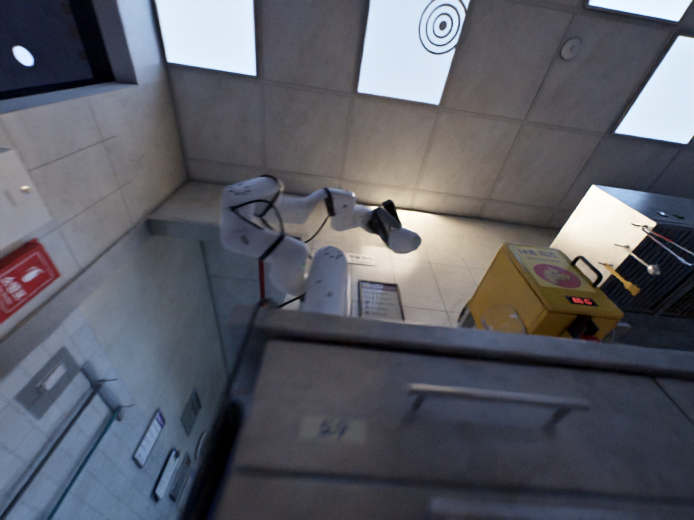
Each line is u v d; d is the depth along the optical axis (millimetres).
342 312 621
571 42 1679
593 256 1466
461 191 2271
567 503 319
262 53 1761
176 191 2088
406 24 1645
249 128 2023
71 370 1378
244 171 2211
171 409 2440
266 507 282
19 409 1152
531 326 799
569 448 366
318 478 320
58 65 2333
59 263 1248
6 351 1058
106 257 1485
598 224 1460
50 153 1151
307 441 333
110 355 1630
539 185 2229
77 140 1262
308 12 1641
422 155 2110
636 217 1283
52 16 2148
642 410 424
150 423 2119
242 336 443
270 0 1614
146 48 1617
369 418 363
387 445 341
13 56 2303
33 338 1153
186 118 1992
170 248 2117
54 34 2212
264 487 294
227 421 498
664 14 1596
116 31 1450
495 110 1923
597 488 335
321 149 2099
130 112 1555
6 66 2345
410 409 379
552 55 1738
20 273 1045
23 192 963
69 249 1288
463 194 2286
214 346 3296
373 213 854
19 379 1138
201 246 2635
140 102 1622
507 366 454
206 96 1908
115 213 1536
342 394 382
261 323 432
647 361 476
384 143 2065
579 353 469
